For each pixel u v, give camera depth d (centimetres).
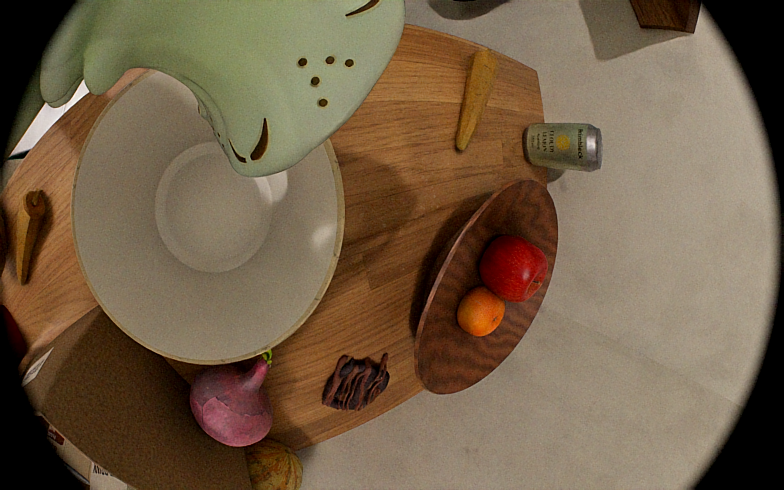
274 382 17.8
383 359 23.3
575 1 12.3
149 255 8.7
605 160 22.9
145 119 5.6
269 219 13.7
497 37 28.6
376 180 18.0
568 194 31.1
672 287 15.1
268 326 10.7
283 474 13.5
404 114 17.5
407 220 20.5
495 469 16.4
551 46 21.4
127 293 6.4
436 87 18.2
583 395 20.7
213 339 9.5
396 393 27.5
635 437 9.1
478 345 26.7
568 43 18.6
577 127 19.3
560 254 35.8
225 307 11.2
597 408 17.4
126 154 5.7
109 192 5.3
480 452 19.4
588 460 11.2
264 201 13.4
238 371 13.5
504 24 25.7
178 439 7.1
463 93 19.9
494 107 22.6
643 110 13.7
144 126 5.8
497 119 23.3
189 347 8.3
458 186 22.6
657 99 10.7
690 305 11.4
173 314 8.8
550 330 35.3
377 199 18.5
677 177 12.1
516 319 28.2
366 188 17.7
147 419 5.6
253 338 10.2
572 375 24.8
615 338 26.0
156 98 5.3
